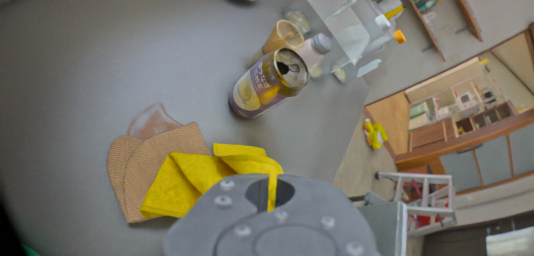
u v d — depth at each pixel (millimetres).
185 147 218
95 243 104
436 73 1676
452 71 3202
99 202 127
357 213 64
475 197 1987
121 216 137
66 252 77
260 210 104
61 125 124
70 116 135
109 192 139
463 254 1621
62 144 119
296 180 109
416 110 3579
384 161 2197
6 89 79
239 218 56
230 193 75
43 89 116
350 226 55
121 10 215
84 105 150
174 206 163
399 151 2628
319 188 91
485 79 2887
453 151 1868
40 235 64
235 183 88
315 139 389
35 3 116
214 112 270
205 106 264
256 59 320
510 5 1055
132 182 155
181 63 261
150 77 222
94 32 179
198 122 248
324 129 420
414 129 3245
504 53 2757
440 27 1478
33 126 98
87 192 122
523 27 1055
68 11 154
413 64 1757
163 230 160
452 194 1331
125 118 182
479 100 2620
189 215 51
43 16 125
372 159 2023
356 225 56
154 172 178
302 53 360
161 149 197
